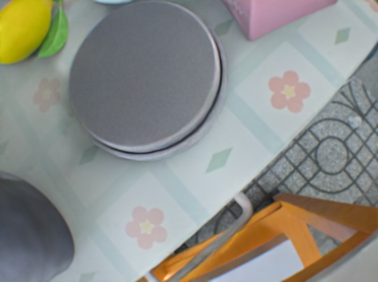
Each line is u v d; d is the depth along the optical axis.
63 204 0.227
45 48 0.248
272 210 0.759
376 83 0.952
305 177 0.953
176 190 0.215
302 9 0.203
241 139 0.213
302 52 0.215
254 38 0.218
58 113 0.241
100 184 0.225
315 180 0.945
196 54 0.195
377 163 0.912
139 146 0.192
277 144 0.208
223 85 0.202
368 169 0.916
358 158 0.929
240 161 0.210
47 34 0.255
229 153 0.213
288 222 0.735
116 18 0.210
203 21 0.212
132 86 0.199
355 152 0.934
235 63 0.222
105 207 0.221
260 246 0.723
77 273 0.217
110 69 0.204
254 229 0.747
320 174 0.945
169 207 0.214
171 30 0.201
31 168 0.238
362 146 0.932
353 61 0.207
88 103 0.202
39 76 0.251
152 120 0.193
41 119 0.243
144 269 0.209
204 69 0.192
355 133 0.943
